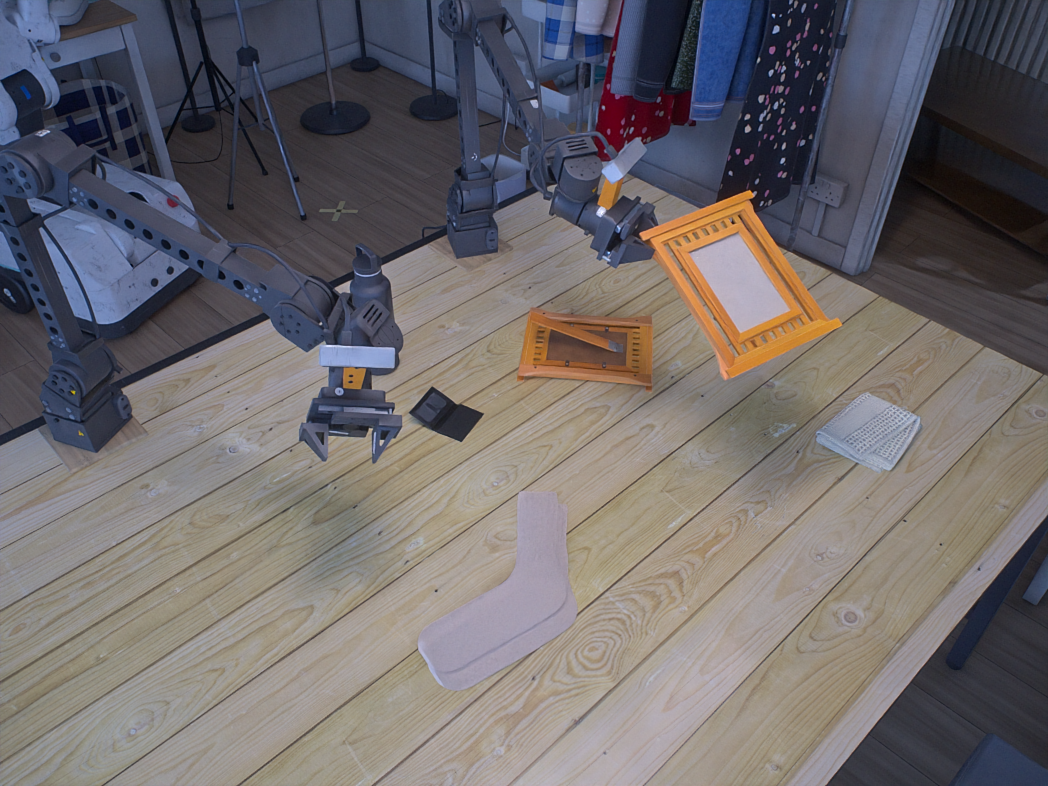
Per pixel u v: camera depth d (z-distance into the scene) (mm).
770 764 1136
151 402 1631
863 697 1206
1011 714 2081
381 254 3491
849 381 1685
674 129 3679
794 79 2744
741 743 1157
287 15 4496
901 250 3531
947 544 1399
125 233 2943
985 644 2217
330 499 1460
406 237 3583
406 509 1445
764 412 1620
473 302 1864
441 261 1977
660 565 1366
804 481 1496
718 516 1438
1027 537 1411
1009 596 2323
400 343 1168
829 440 1548
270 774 1123
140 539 1398
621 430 1584
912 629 1285
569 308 1850
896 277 3393
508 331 1792
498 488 1480
